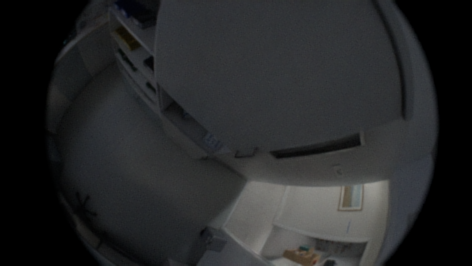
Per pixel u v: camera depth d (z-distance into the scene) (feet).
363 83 0.344
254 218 5.803
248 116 0.981
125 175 2.946
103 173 2.229
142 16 0.871
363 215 2.409
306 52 0.424
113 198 2.182
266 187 7.009
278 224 5.974
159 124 3.807
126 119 3.527
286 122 0.825
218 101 1.018
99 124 2.537
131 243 1.668
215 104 1.072
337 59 0.360
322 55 0.392
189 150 3.710
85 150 1.753
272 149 1.188
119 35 1.055
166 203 3.653
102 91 2.730
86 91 1.962
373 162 1.202
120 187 2.612
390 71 0.188
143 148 3.790
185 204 4.120
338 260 3.520
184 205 4.077
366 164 1.341
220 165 5.714
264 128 0.999
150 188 3.477
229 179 5.759
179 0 0.382
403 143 0.555
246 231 5.212
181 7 0.428
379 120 0.377
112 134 2.956
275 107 0.775
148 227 2.676
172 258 2.450
